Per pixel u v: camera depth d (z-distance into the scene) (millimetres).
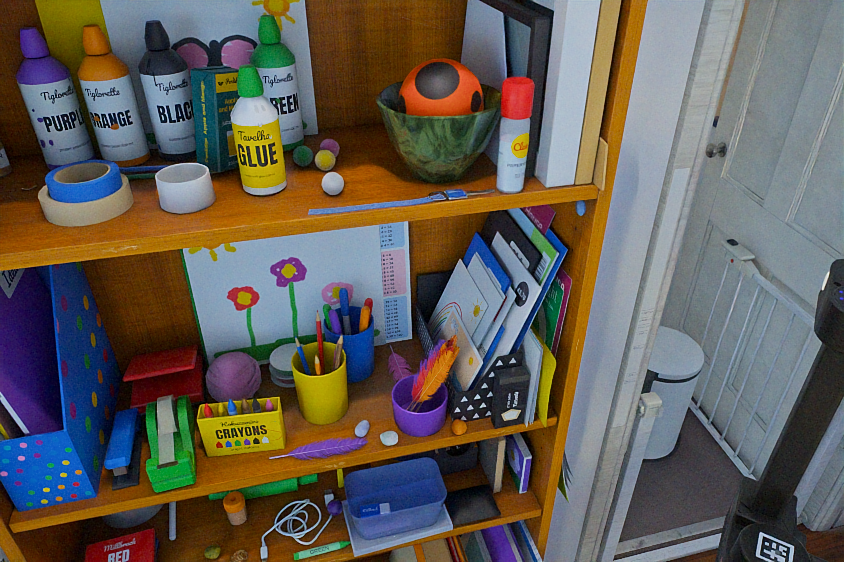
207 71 700
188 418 886
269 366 1020
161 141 777
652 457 2250
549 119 693
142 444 907
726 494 2144
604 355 1329
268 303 1003
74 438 783
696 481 2190
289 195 712
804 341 1907
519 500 1093
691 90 1011
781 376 2027
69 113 734
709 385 2405
